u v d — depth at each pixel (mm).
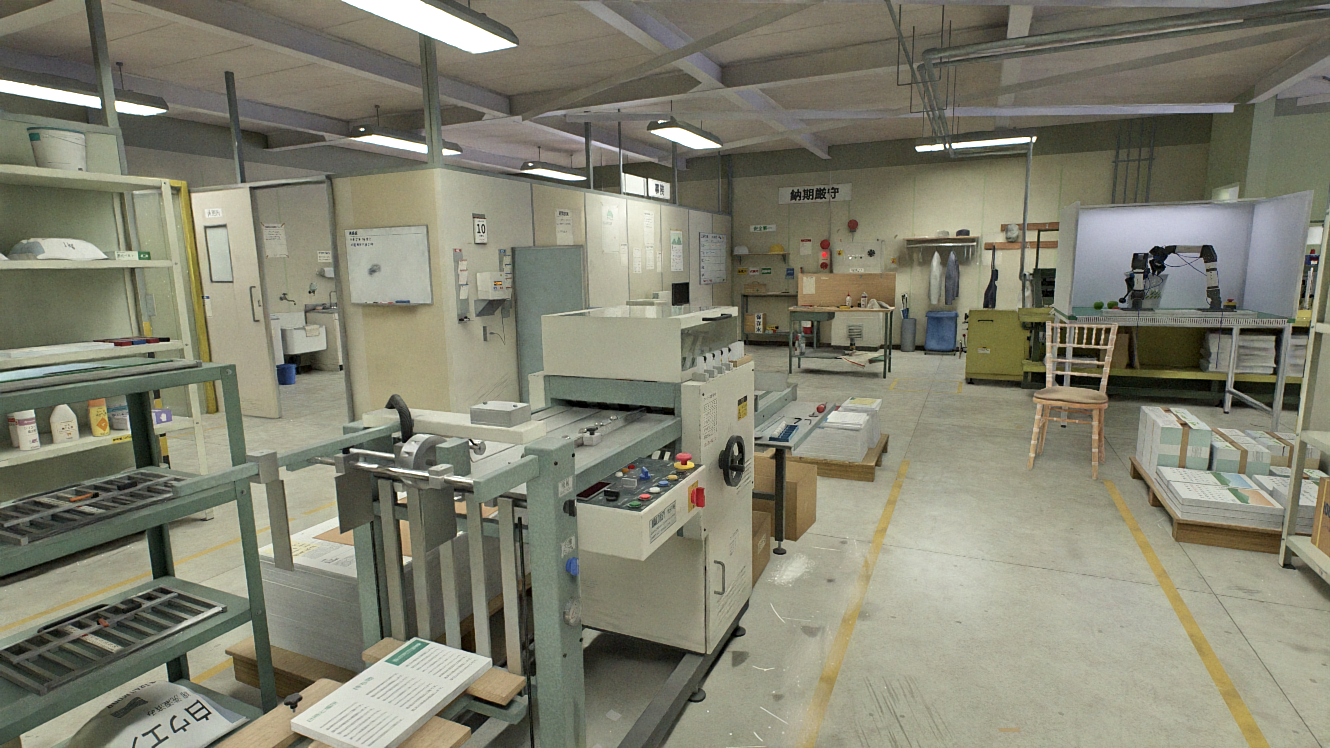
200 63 5515
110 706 1787
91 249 3164
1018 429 5264
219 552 3236
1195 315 4837
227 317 6169
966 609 2582
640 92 6238
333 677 2029
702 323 2010
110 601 1858
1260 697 2039
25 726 1380
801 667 2233
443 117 7221
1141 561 2958
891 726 1943
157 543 1991
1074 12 4718
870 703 2045
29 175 2921
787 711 2016
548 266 5593
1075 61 5924
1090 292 5957
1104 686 2105
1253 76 6540
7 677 1505
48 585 2925
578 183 11865
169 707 1797
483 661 1373
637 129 8550
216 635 1727
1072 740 1873
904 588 2756
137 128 7113
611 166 11545
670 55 4811
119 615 1733
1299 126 6727
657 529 1348
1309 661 2214
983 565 2948
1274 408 4732
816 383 7404
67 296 3407
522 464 1211
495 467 1476
